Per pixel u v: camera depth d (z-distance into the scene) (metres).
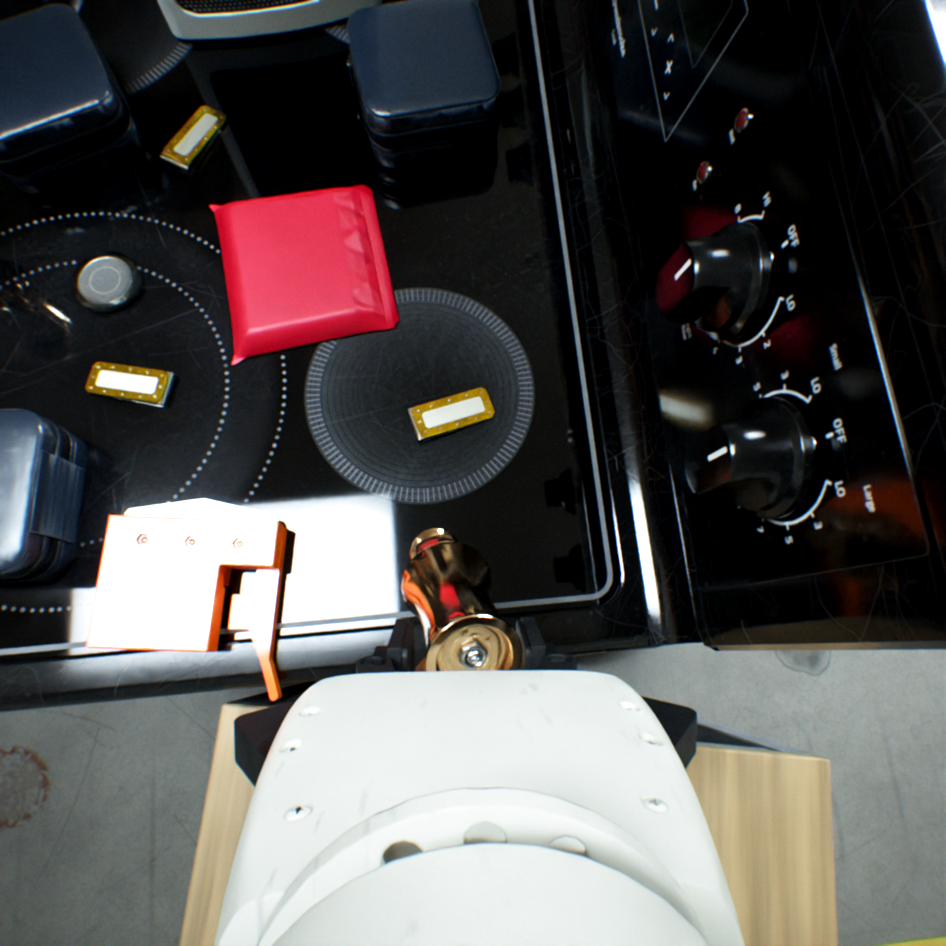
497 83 0.461
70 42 0.454
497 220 0.491
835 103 0.219
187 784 1.215
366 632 0.412
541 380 0.460
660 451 0.424
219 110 0.506
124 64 0.513
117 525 0.401
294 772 0.133
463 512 0.435
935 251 0.187
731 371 0.278
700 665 1.304
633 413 0.449
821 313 0.226
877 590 0.209
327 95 0.513
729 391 0.280
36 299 0.461
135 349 0.454
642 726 0.155
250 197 0.488
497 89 0.461
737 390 0.275
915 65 0.196
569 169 0.503
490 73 0.462
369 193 0.488
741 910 0.399
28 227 0.475
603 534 0.434
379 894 0.079
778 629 0.258
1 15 0.520
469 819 0.094
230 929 0.099
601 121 0.493
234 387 0.450
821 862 0.407
